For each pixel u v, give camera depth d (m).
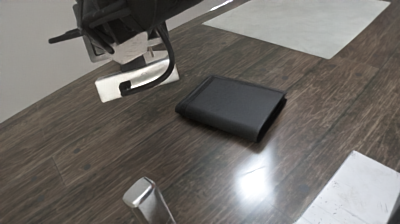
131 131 0.387
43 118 0.465
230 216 0.255
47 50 0.498
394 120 0.299
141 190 0.172
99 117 0.431
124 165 0.337
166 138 0.360
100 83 0.282
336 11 0.570
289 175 0.276
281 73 0.424
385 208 0.210
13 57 0.462
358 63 0.404
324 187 0.242
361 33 0.476
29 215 0.299
